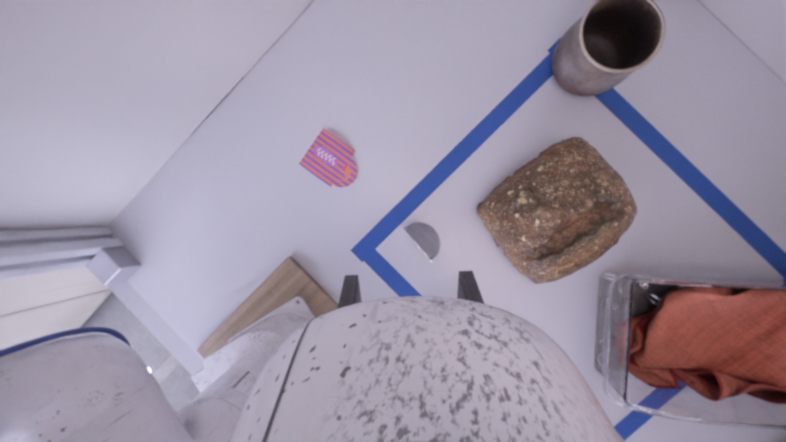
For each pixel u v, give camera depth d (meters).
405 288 0.441
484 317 0.061
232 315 0.449
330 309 0.439
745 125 0.404
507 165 0.426
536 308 0.430
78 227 0.428
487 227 0.398
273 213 0.450
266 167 0.449
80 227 0.431
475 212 0.431
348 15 0.433
